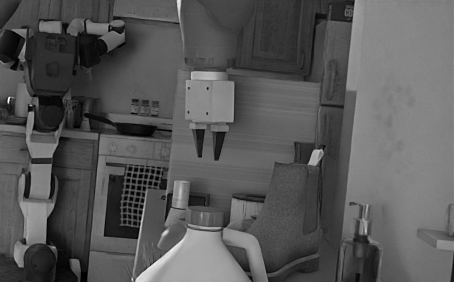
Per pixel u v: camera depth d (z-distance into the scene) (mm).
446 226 1705
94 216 5047
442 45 1745
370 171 1748
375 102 1741
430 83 1747
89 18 5304
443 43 1745
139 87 5681
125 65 5667
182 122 1885
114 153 5047
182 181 1743
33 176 4631
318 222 1523
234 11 1595
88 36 4734
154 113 5632
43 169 4654
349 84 1814
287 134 1891
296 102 1888
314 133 1892
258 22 5384
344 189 1768
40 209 4683
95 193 5040
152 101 5643
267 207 1453
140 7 5232
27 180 4625
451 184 1762
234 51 1660
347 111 1808
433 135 1754
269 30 5387
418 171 1755
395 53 1739
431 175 1758
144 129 5117
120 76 5668
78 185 5084
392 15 1734
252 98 1885
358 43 1765
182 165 1889
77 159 5069
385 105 1743
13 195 5061
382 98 1742
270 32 5388
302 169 1465
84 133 5042
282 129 1890
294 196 1456
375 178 1750
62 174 5067
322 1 5400
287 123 1889
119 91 5673
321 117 5021
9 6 1400
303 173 1466
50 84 4528
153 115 5635
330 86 4961
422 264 1766
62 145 5058
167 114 5704
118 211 5639
